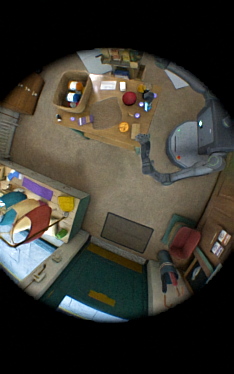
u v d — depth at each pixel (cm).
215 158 73.4
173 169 160.9
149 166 86.5
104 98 99.9
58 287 107.9
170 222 163.5
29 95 172.7
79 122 105.3
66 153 193.4
